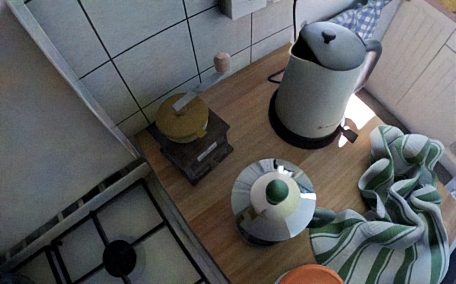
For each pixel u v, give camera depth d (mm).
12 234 376
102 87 393
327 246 410
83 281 394
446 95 1053
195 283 405
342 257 398
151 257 457
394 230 363
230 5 393
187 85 541
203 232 447
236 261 421
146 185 494
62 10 256
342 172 492
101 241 469
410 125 1433
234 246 434
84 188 443
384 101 1529
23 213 366
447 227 422
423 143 417
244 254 427
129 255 435
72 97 298
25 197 347
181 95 410
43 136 303
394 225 370
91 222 488
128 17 331
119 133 382
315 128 465
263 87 596
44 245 452
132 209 503
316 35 365
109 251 437
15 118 254
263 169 300
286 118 486
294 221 271
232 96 586
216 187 487
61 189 399
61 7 253
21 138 278
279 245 432
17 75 223
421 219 360
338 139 527
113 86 408
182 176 499
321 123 451
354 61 342
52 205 409
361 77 476
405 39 1096
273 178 289
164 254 460
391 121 1504
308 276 309
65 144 342
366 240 395
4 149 267
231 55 559
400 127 1482
